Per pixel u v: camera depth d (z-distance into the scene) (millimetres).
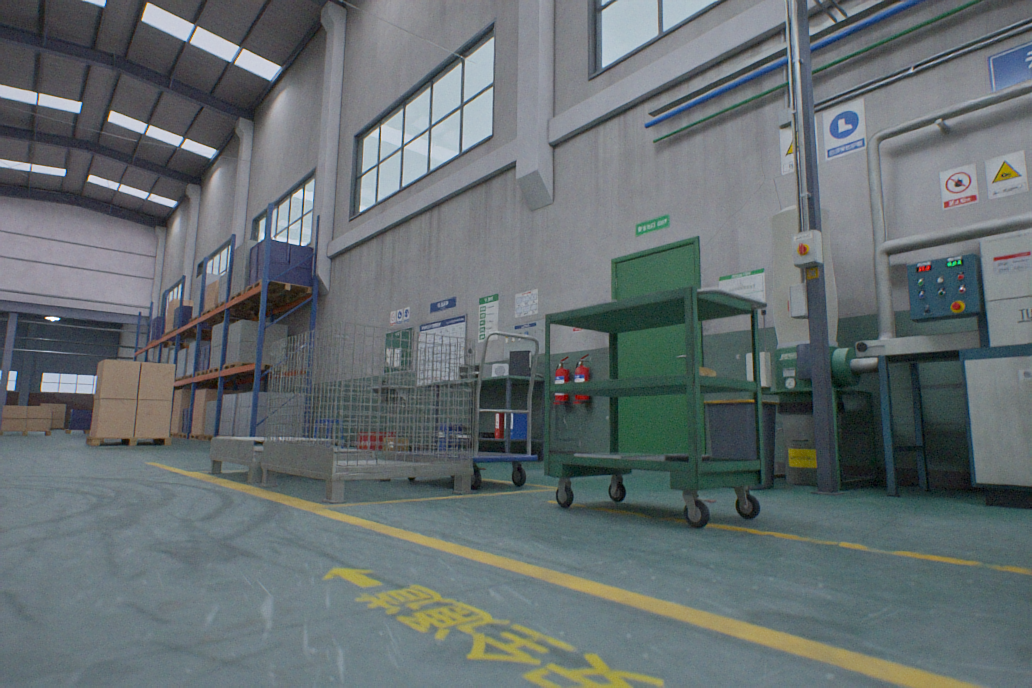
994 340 3002
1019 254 2963
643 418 5746
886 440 3411
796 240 3630
